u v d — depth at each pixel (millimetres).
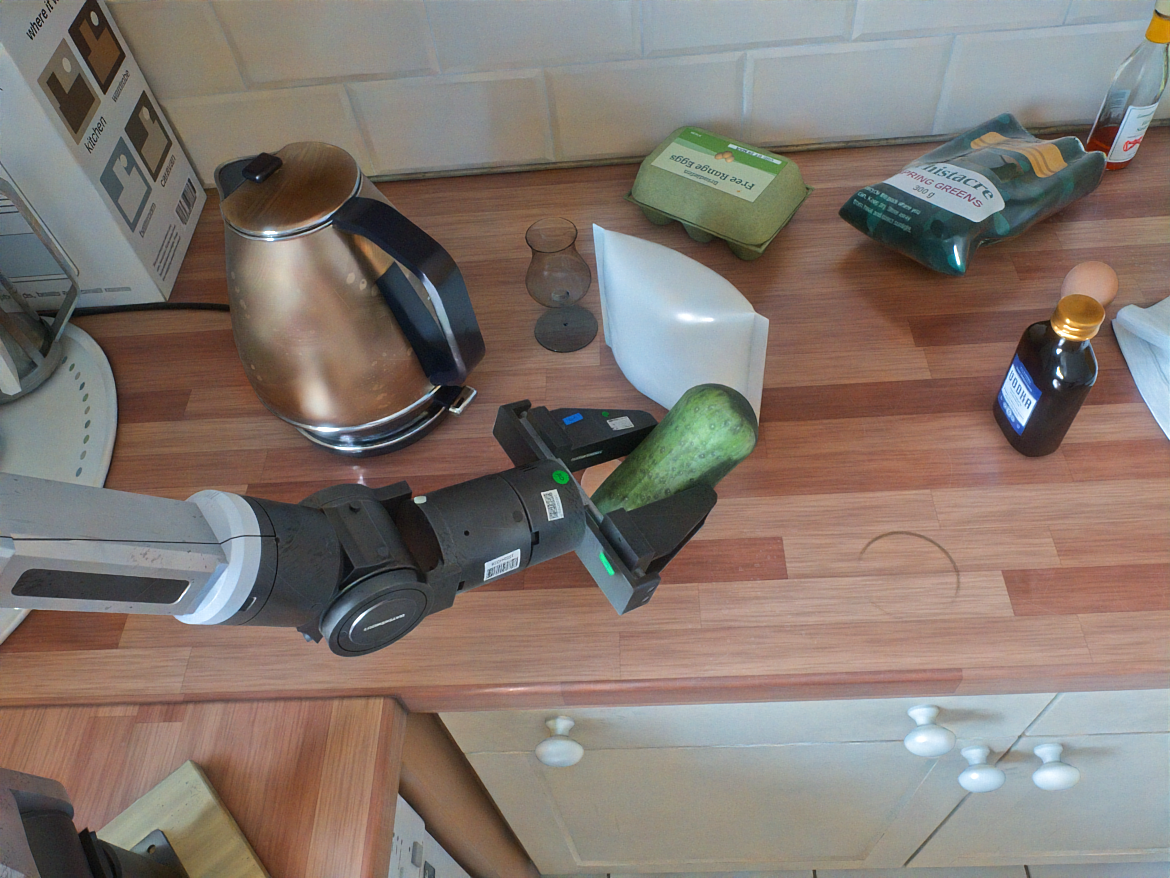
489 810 1033
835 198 935
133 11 861
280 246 629
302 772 637
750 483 744
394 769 654
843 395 787
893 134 972
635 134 972
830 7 858
